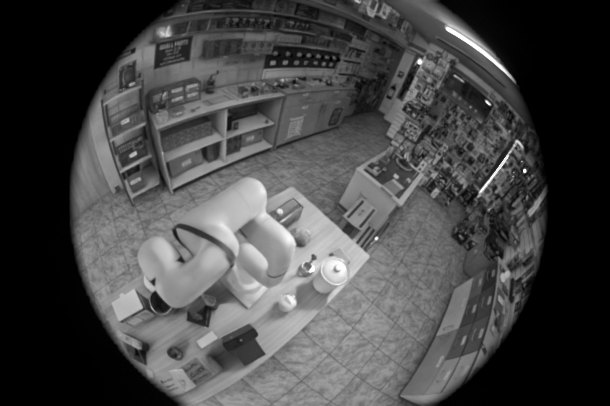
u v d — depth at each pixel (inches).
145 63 45.60
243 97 76.02
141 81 41.62
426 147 129.29
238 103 74.53
